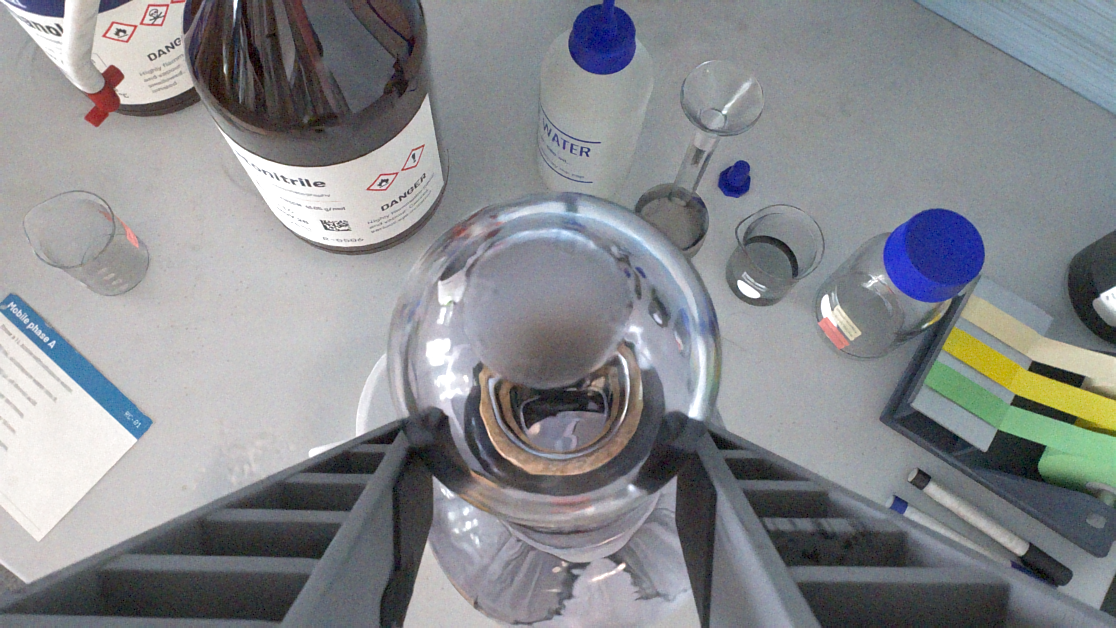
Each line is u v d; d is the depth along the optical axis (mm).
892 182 695
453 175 682
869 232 682
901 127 710
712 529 115
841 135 705
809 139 703
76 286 644
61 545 591
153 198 667
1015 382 592
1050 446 561
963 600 88
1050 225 690
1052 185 700
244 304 645
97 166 673
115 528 596
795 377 646
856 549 101
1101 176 704
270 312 644
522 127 696
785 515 115
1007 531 607
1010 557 614
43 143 676
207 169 675
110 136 680
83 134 680
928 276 520
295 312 645
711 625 117
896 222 685
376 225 610
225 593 89
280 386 629
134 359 630
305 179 530
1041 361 594
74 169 671
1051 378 638
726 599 107
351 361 636
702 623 118
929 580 88
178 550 98
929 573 90
